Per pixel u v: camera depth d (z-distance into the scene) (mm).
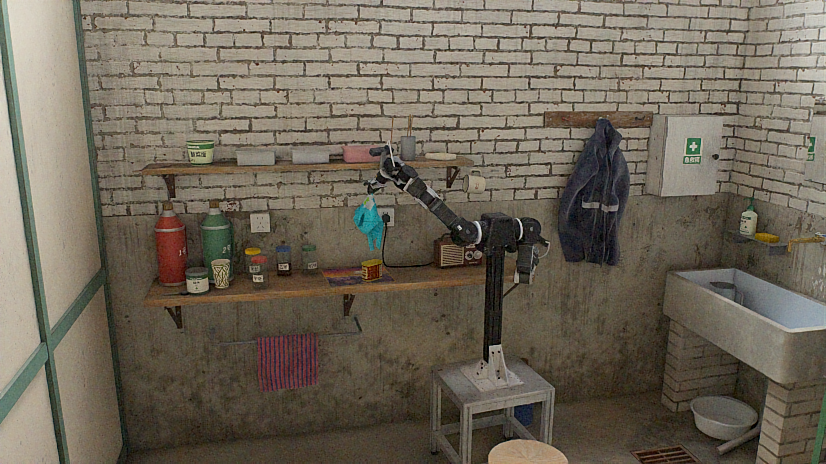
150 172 2743
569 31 3237
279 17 2908
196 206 3020
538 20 3187
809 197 3124
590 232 3386
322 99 3038
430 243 3329
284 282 2994
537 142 3338
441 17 3075
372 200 2929
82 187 2689
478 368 3017
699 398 3583
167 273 2898
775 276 3362
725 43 3454
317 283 2983
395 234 3274
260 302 3195
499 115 3257
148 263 3026
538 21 3189
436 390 3138
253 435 3354
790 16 3174
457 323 3473
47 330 2125
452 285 3050
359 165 2944
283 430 3386
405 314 3390
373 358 3407
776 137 3311
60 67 2458
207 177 3001
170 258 2883
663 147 3357
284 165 2880
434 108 3172
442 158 3065
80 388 2513
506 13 3142
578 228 3427
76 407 2447
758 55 3401
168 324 3115
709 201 3660
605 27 3276
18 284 1944
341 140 3104
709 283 3457
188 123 2925
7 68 1902
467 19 3106
